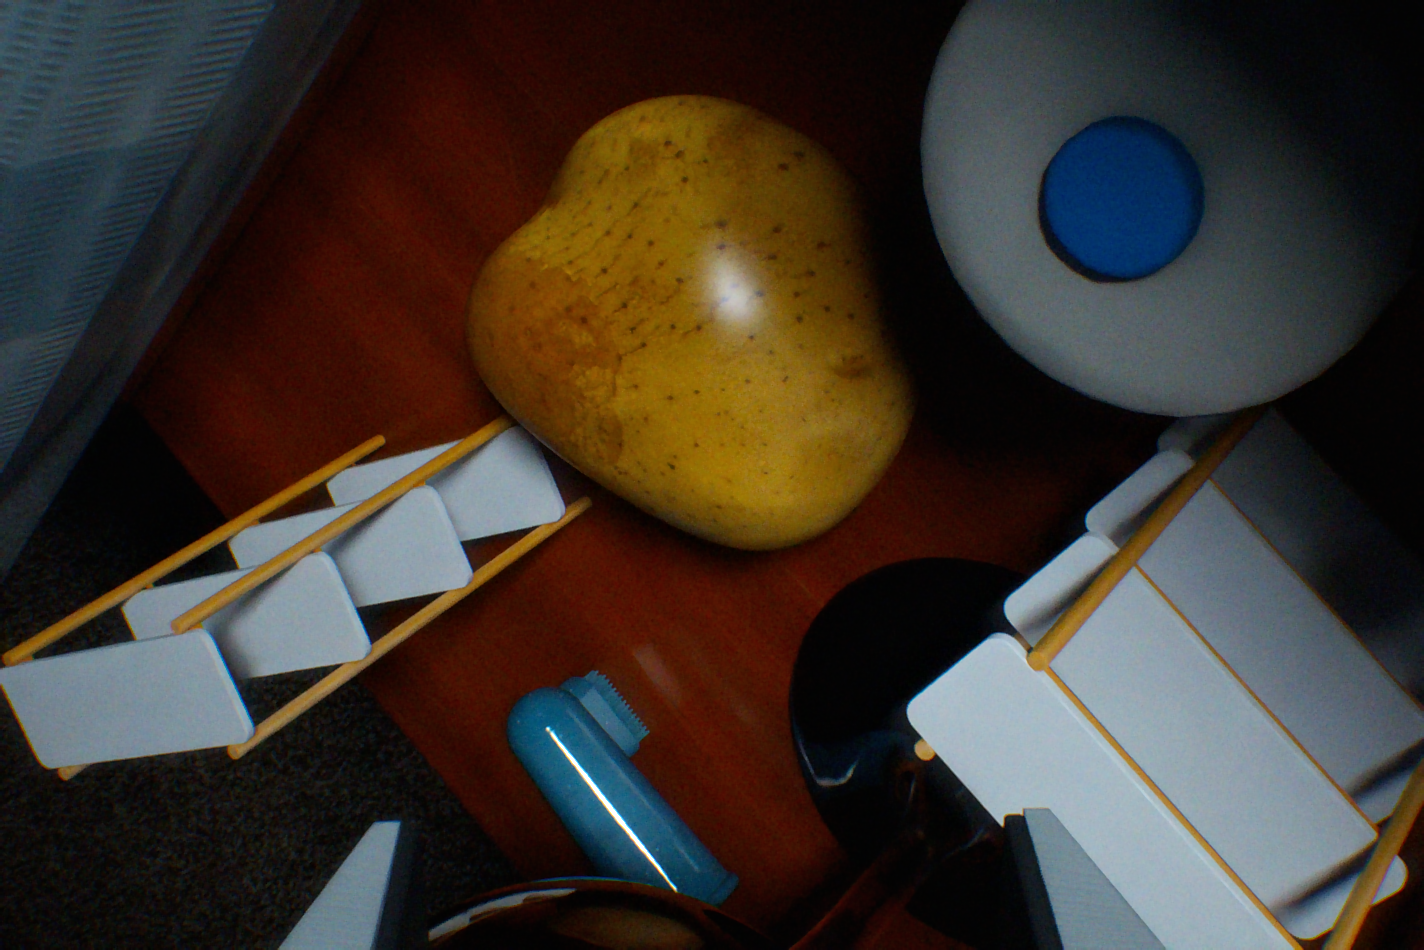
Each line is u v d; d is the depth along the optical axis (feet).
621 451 1.197
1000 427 1.277
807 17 1.236
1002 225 0.839
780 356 1.146
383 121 1.451
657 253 1.147
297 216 1.534
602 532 1.494
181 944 5.256
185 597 1.354
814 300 1.150
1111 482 1.250
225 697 1.194
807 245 1.152
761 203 1.149
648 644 1.514
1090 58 0.790
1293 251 0.777
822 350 1.153
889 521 1.352
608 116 1.213
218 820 4.973
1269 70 0.756
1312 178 0.762
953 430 1.296
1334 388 1.149
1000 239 0.842
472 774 1.680
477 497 1.474
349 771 4.595
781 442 1.161
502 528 1.473
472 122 1.408
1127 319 0.825
